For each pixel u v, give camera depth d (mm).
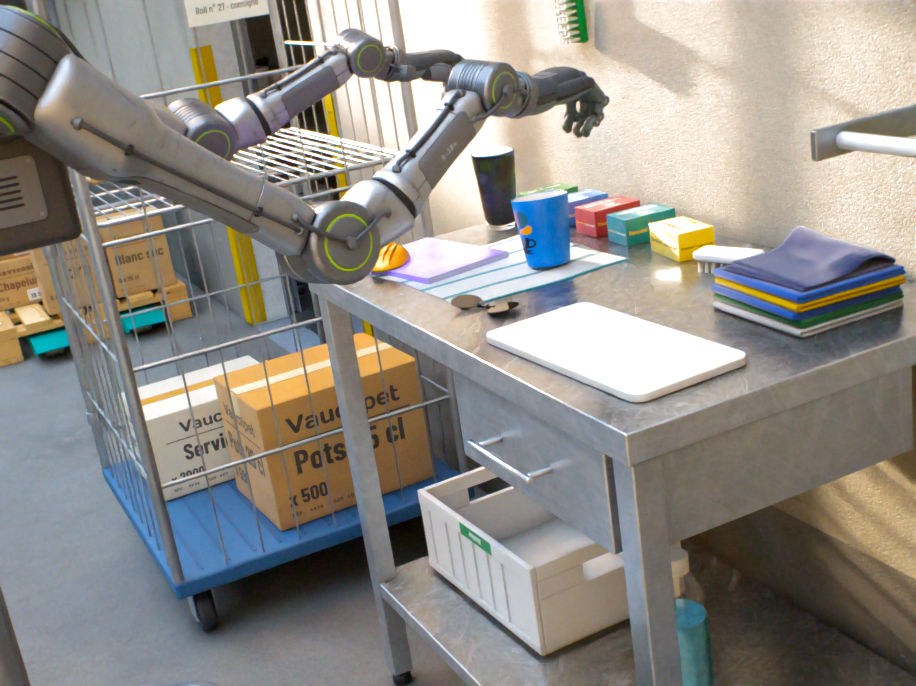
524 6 2348
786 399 1392
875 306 1533
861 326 1505
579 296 1786
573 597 2022
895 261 1535
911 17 1521
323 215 1471
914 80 1544
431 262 2048
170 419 2965
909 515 1772
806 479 1512
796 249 1615
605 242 2047
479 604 2191
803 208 1795
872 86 1610
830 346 1457
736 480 1462
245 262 4843
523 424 1551
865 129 1117
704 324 1594
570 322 1643
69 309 3056
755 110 1831
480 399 1652
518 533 2429
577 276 1884
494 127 2594
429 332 1730
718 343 1521
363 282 2031
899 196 1620
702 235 1873
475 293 1874
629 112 2129
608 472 1393
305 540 2716
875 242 1683
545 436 1503
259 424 2676
